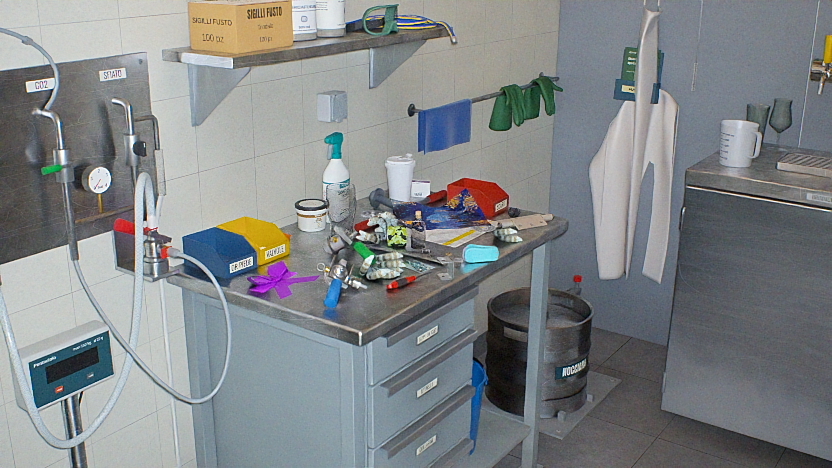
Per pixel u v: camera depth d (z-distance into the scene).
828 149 3.274
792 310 2.884
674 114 3.488
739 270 2.953
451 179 3.300
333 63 2.630
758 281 2.925
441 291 2.142
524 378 3.222
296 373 2.157
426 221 2.625
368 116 2.818
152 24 2.074
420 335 2.149
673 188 3.662
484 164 3.479
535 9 3.576
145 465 2.323
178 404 2.379
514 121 3.363
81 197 1.993
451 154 3.266
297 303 2.042
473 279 2.260
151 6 2.062
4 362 1.924
